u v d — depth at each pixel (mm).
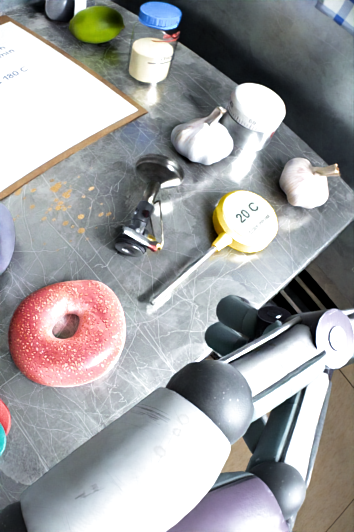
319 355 100
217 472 82
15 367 311
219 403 86
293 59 427
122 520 68
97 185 379
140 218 346
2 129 384
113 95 422
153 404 87
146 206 350
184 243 372
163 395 88
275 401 95
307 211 410
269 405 94
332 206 420
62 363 291
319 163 441
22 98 404
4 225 300
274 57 447
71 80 423
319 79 419
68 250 352
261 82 496
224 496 78
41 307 306
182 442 79
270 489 84
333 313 105
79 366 293
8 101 400
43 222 358
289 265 383
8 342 301
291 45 413
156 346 335
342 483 1166
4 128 385
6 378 307
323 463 1182
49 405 305
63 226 359
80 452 81
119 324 315
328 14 285
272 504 80
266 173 419
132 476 73
